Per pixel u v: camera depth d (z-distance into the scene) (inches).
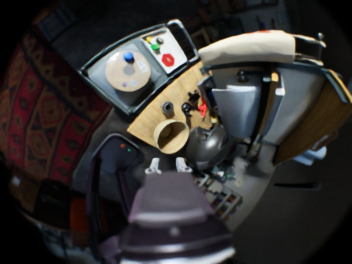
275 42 3.42
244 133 20.06
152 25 26.93
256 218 30.45
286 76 7.95
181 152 22.89
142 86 13.48
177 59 18.18
